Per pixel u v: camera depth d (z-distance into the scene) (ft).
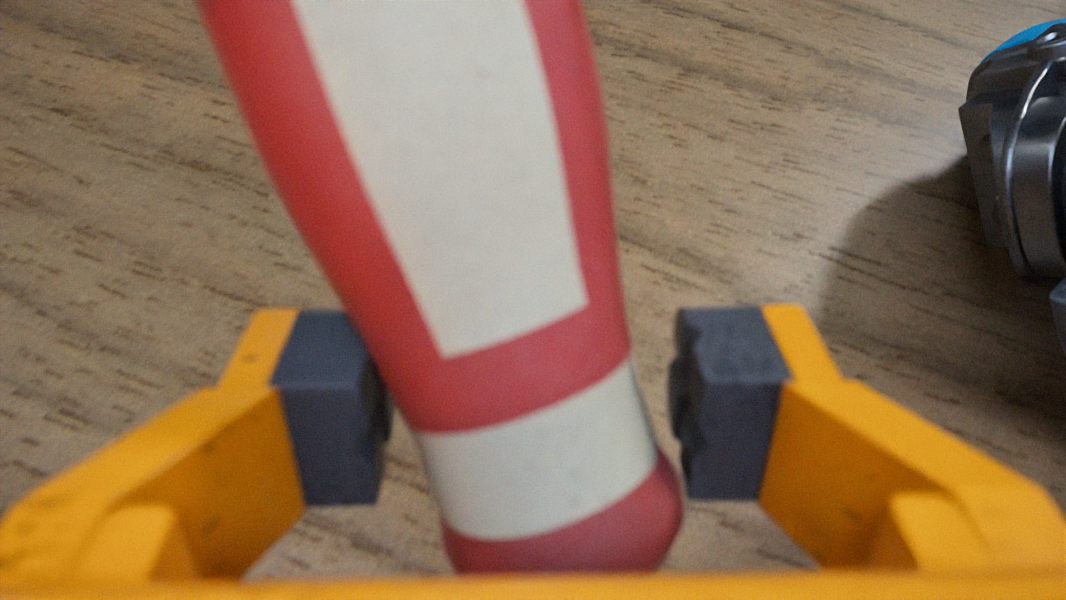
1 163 1.008
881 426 0.247
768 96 1.149
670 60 1.184
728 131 1.104
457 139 0.220
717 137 1.097
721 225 1.007
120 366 0.855
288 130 0.221
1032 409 0.879
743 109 1.131
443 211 0.224
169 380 0.848
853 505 0.256
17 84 1.089
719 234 0.999
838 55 1.210
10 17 1.167
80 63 1.119
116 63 1.122
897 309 0.947
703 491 0.299
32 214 0.964
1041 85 0.825
